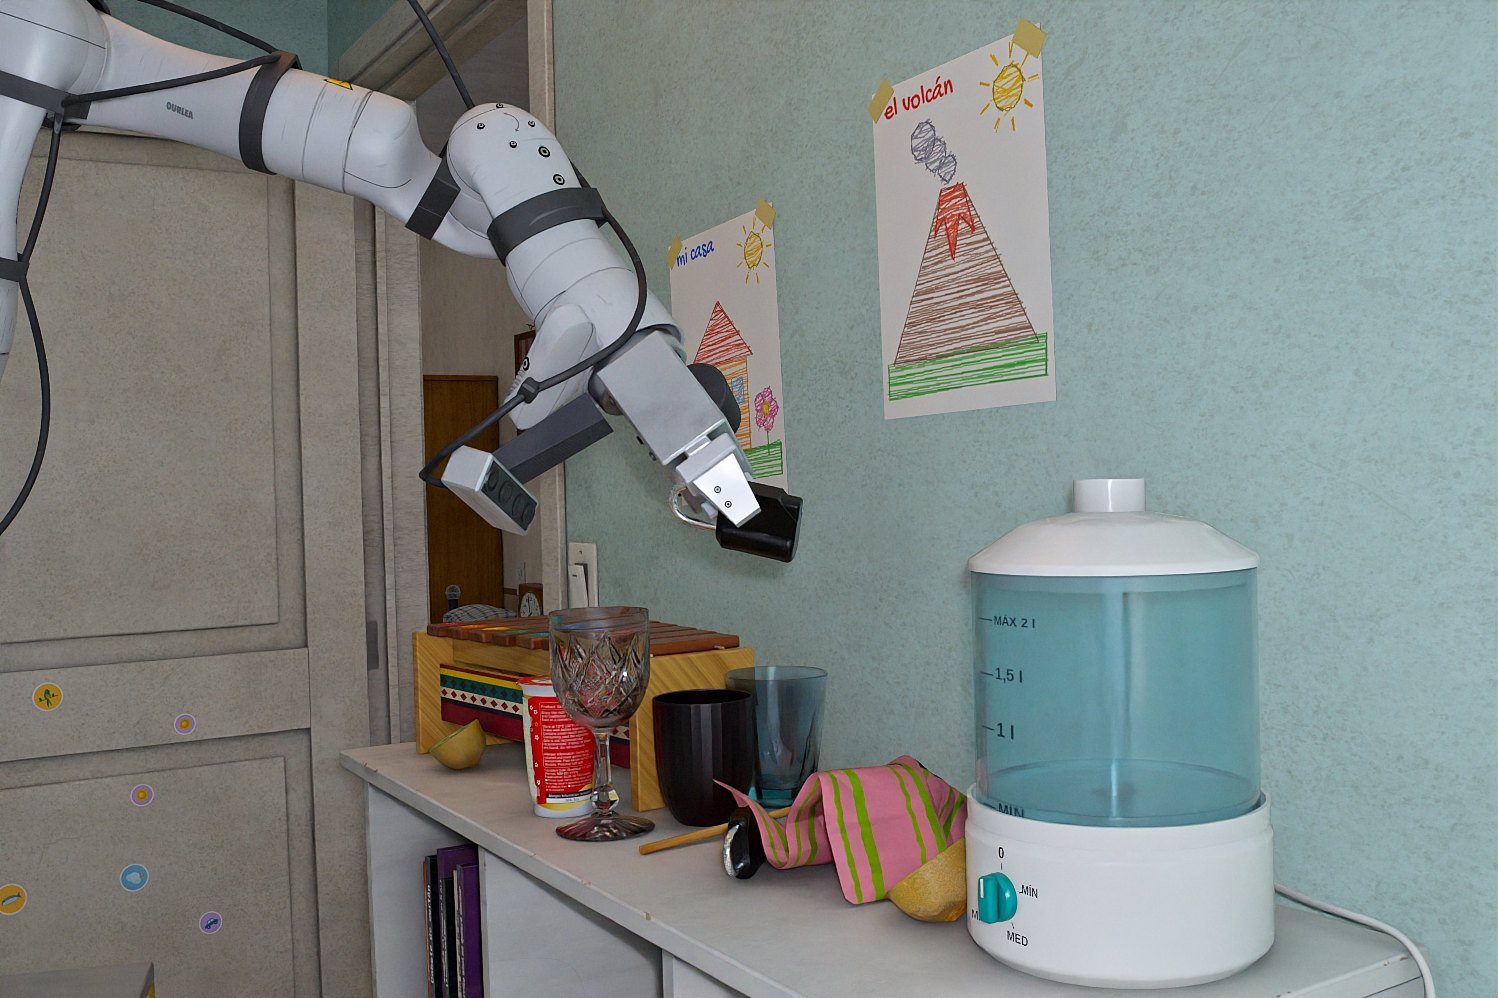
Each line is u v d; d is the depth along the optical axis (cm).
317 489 249.6
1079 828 73.7
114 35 93.6
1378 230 81.8
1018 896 75.8
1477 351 76.8
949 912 85.0
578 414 86.9
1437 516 79.2
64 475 227.3
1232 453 91.4
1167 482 96.1
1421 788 80.4
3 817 221.8
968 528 113.9
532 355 83.3
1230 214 90.9
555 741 115.6
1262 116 88.4
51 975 113.7
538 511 471.8
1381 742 82.6
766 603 140.2
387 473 260.1
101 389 230.5
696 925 86.8
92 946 228.9
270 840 245.0
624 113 163.2
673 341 87.1
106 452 230.9
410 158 93.3
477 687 139.9
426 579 266.2
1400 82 80.1
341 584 251.9
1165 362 95.9
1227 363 91.5
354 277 253.4
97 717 229.4
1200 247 93.0
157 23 252.3
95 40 90.4
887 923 86.1
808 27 131.0
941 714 117.5
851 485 127.4
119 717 231.2
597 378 86.4
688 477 80.6
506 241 88.8
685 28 150.6
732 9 142.3
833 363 129.2
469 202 91.8
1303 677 87.2
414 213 93.1
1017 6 107.1
